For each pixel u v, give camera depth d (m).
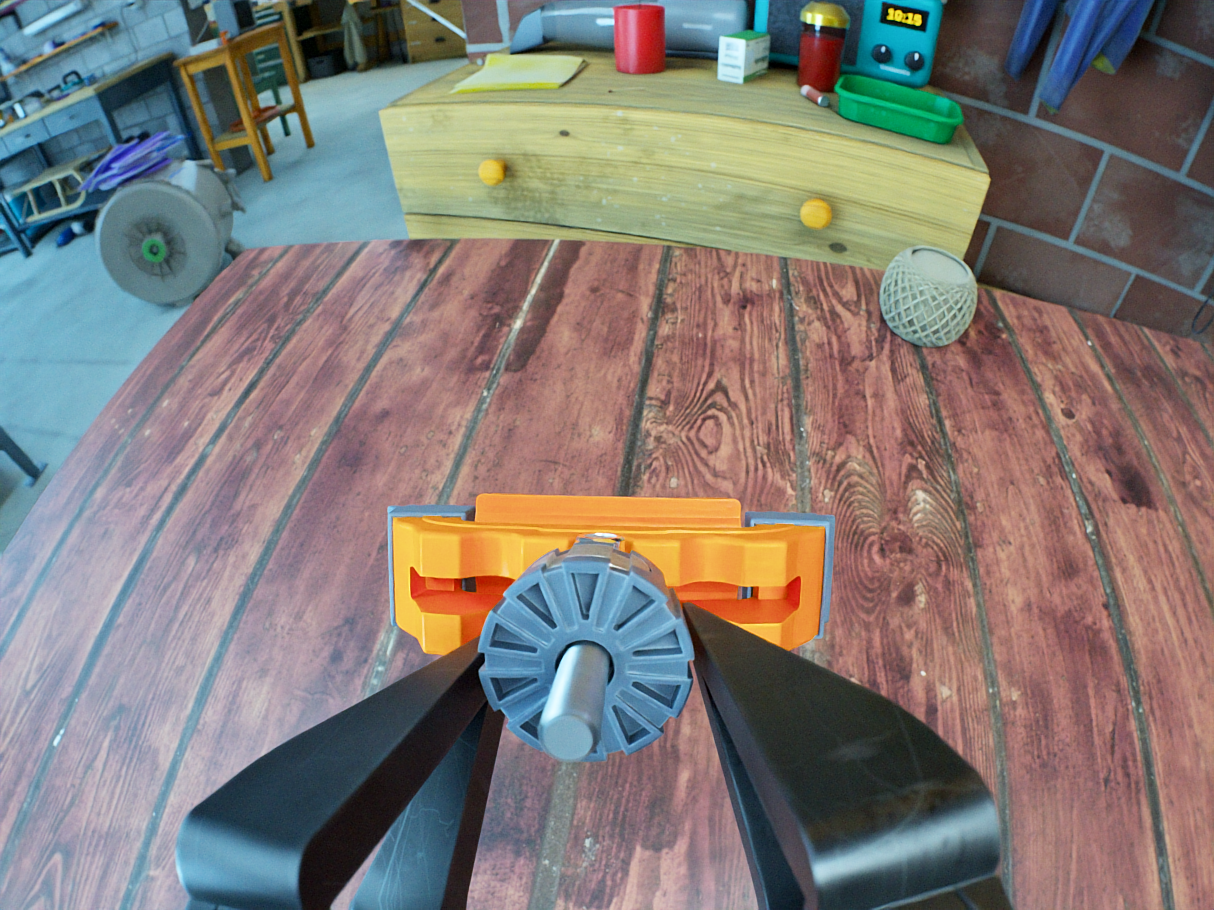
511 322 0.464
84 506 0.352
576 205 0.681
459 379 0.422
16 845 0.188
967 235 0.534
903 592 0.301
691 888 0.212
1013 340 0.446
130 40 2.042
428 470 0.367
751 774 0.068
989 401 0.397
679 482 0.356
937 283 0.391
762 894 0.070
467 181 0.698
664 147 0.588
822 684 0.072
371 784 0.063
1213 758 0.206
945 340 0.419
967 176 0.487
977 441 0.371
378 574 0.319
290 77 2.554
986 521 0.328
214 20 3.995
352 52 4.181
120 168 1.428
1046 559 0.306
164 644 0.283
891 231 0.568
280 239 2.107
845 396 0.401
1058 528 0.320
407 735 0.074
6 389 1.626
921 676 0.269
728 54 0.624
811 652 0.283
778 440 0.376
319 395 0.418
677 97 0.595
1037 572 0.301
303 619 0.299
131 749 0.239
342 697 0.270
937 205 0.524
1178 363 0.433
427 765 0.078
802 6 0.616
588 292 0.488
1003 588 0.297
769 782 0.057
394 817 0.066
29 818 0.200
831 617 0.295
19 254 2.667
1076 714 0.242
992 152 0.769
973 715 0.251
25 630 0.279
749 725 0.067
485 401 0.406
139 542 0.331
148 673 0.270
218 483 0.364
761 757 0.060
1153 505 0.325
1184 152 0.599
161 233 1.624
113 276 1.637
